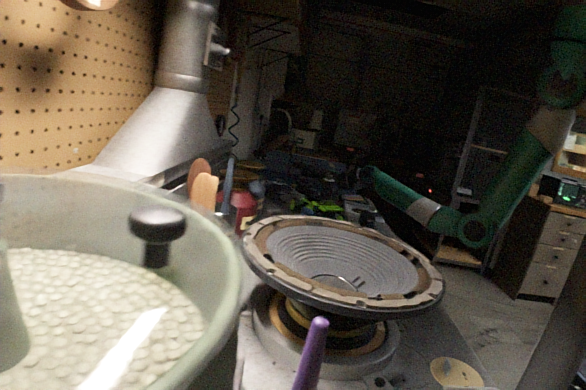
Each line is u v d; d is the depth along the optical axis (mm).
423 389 447
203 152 753
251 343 481
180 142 599
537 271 2726
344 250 606
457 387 429
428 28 4775
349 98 5218
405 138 5119
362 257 591
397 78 5126
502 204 841
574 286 751
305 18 4947
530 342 2206
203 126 719
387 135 5343
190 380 97
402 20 4676
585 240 747
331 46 5037
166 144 545
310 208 1071
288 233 584
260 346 478
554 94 727
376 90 5179
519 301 2829
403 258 558
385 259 573
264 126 2579
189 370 97
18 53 336
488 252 3216
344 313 371
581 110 2813
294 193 1381
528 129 784
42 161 414
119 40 534
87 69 469
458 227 917
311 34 3968
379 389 428
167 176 576
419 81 5128
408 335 568
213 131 820
